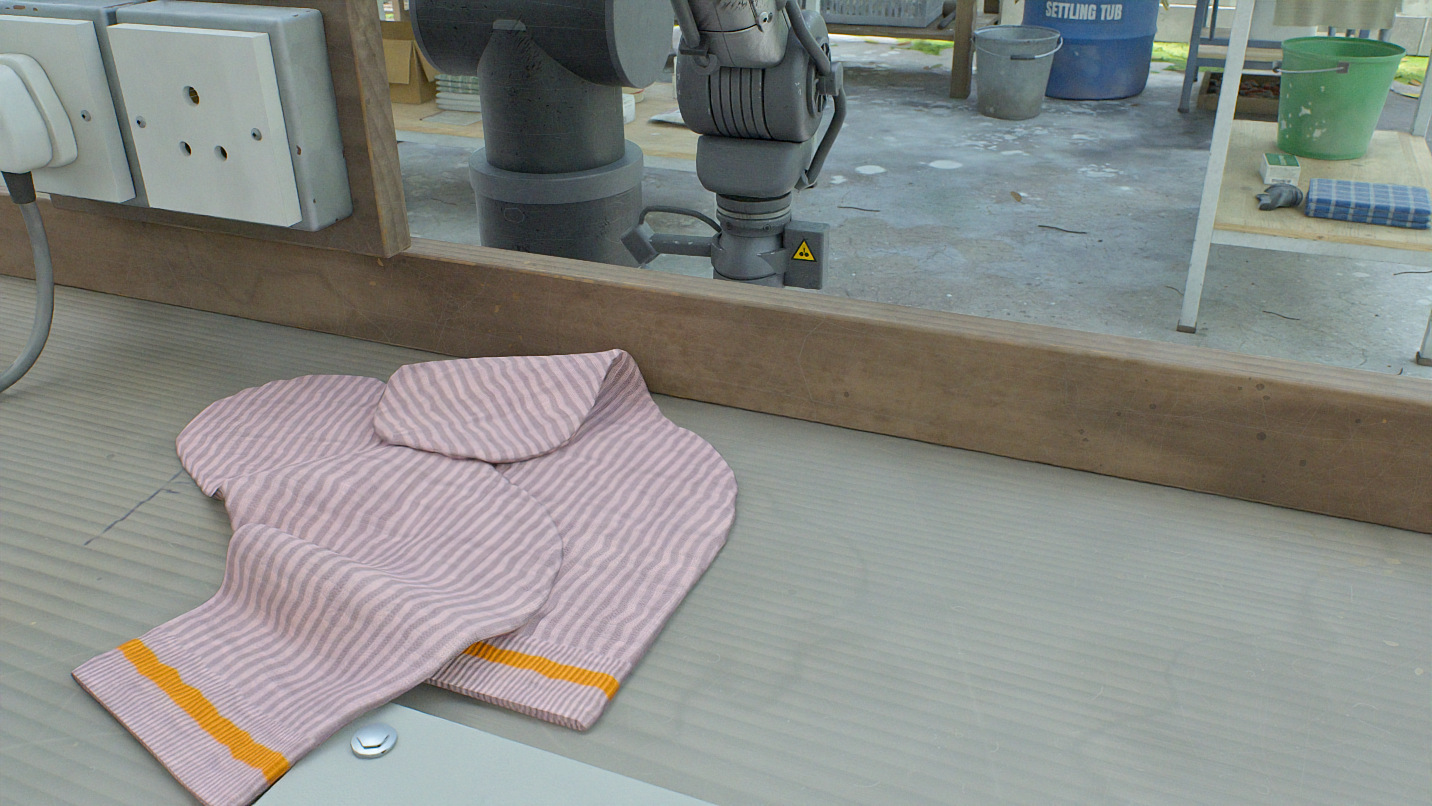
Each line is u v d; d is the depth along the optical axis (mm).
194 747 319
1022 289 2667
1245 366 411
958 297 2633
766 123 550
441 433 455
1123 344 429
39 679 351
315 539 406
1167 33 5143
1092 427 436
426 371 492
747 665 351
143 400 514
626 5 688
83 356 556
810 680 344
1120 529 411
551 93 717
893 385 461
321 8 470
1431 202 2408
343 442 468
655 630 362
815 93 549
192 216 549
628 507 422
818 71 544
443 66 749
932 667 349
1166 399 420
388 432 459
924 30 4318
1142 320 2501
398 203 512
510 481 439
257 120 461
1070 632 362
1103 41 4119
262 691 337
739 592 383
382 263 539
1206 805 300
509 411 472
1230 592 378
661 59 745
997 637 360
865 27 4395
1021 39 4121
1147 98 4270
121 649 356
